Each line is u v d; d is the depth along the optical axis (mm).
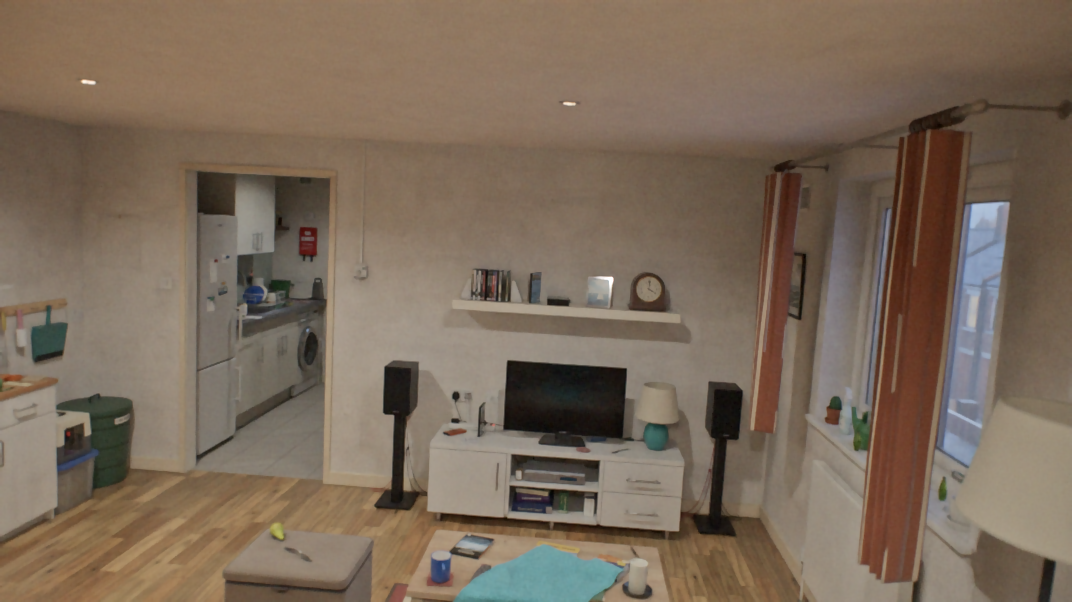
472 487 4283
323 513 4388
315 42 2034
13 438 3754
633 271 4586
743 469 4670
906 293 2095
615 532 4348
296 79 2625
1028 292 2033
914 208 2069
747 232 4514
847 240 3653
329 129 4153
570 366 4364
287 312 6594
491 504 4286
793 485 4056
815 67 2001
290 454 5415
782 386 4392
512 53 2035
